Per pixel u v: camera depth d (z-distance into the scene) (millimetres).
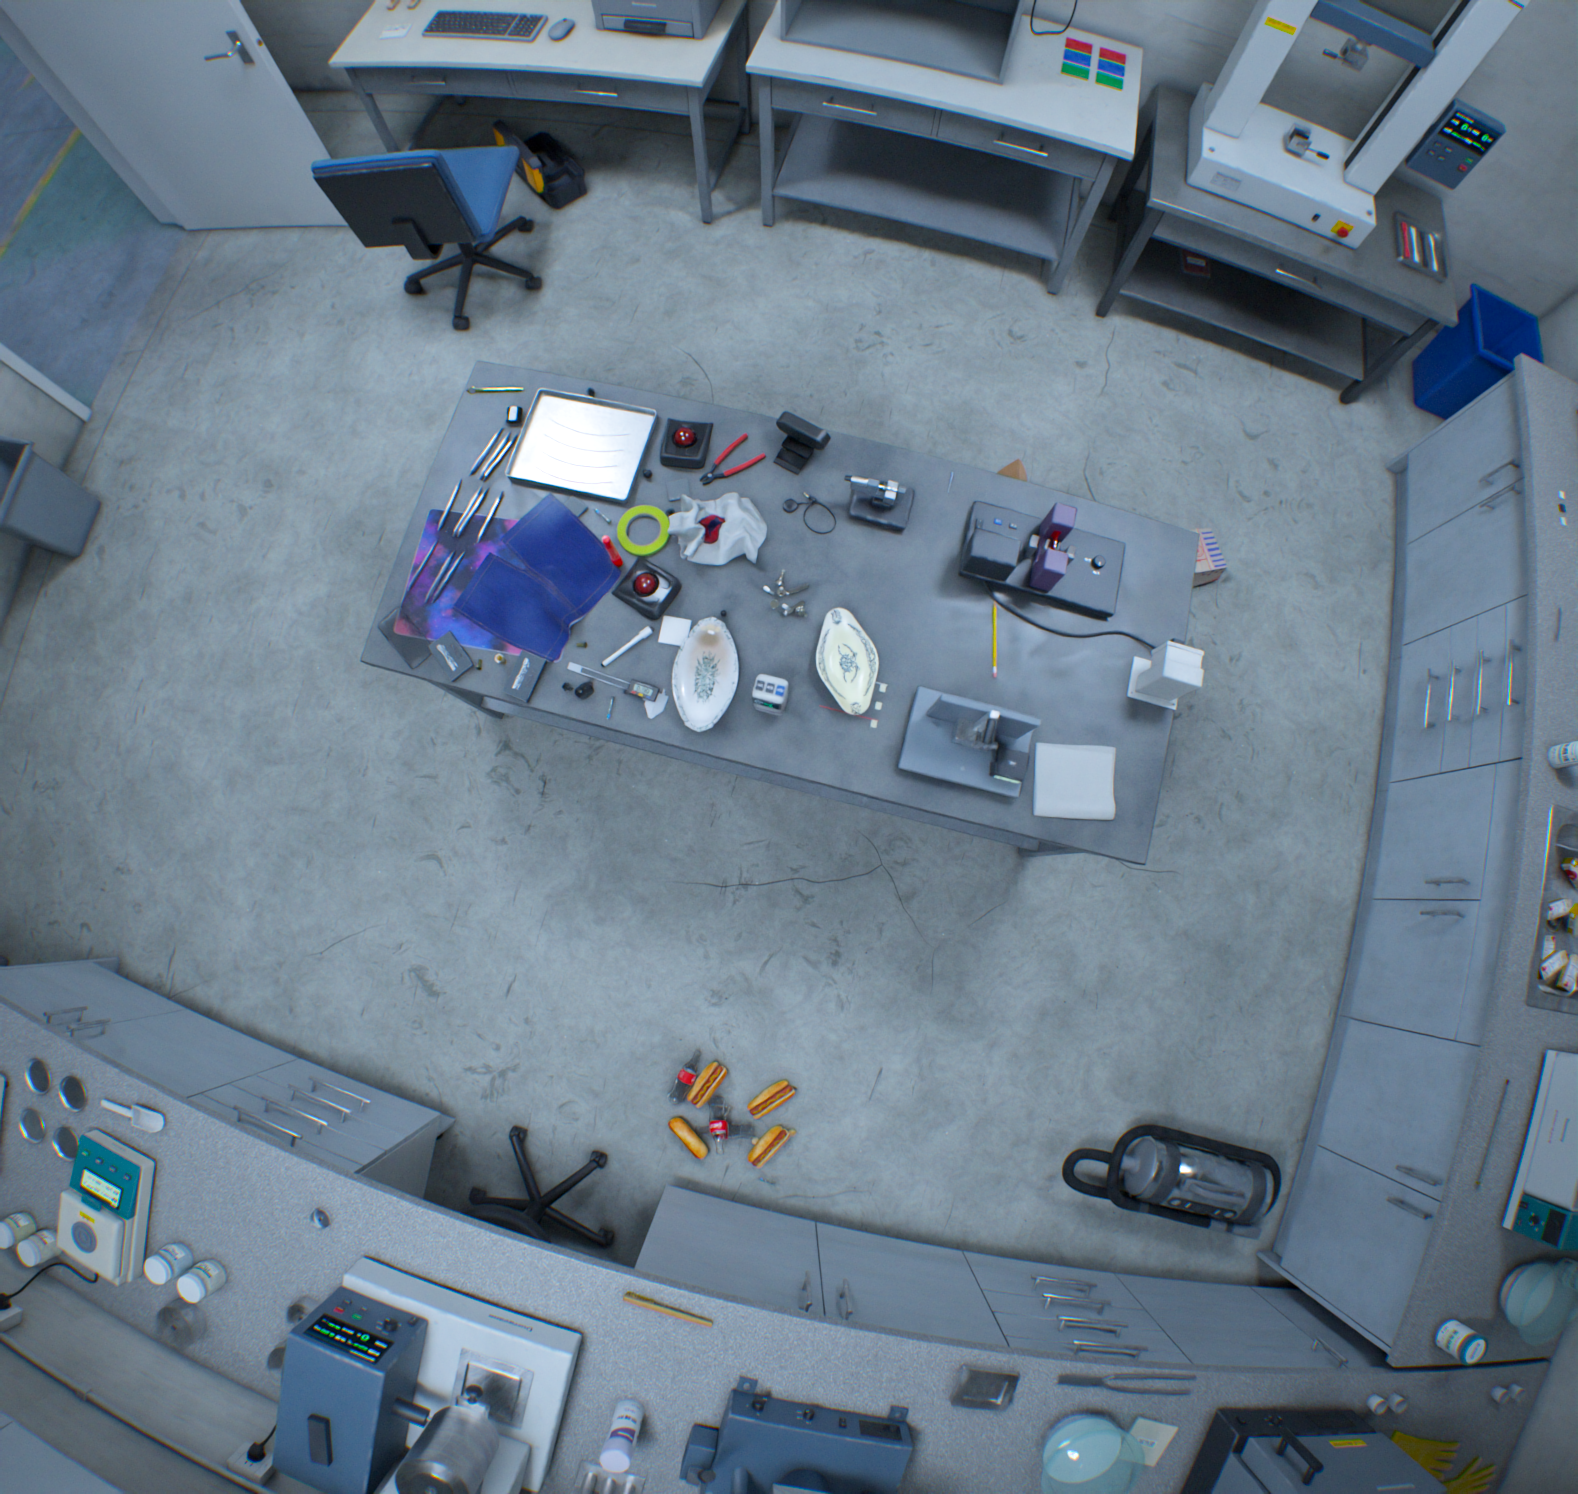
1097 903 2615
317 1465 1221
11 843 2599
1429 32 1783
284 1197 1648
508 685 1831
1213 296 2796
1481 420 2296
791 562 1898
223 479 2838
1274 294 2808
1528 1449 1457
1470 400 2742
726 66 2838
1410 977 2166
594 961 2575
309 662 2723
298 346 2932
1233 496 2851
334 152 3111
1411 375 2967
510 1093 2502
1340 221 2199
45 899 2568
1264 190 2209
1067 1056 2535
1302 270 2377
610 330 2933
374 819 2638
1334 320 2797
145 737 2674
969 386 2905
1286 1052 2532
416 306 2957
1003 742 1805
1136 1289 2161
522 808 2650
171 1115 1671
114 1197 1542
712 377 2901
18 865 2586
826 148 2860
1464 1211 1646
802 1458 1469
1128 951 2590
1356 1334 1898
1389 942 2315
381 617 1872
